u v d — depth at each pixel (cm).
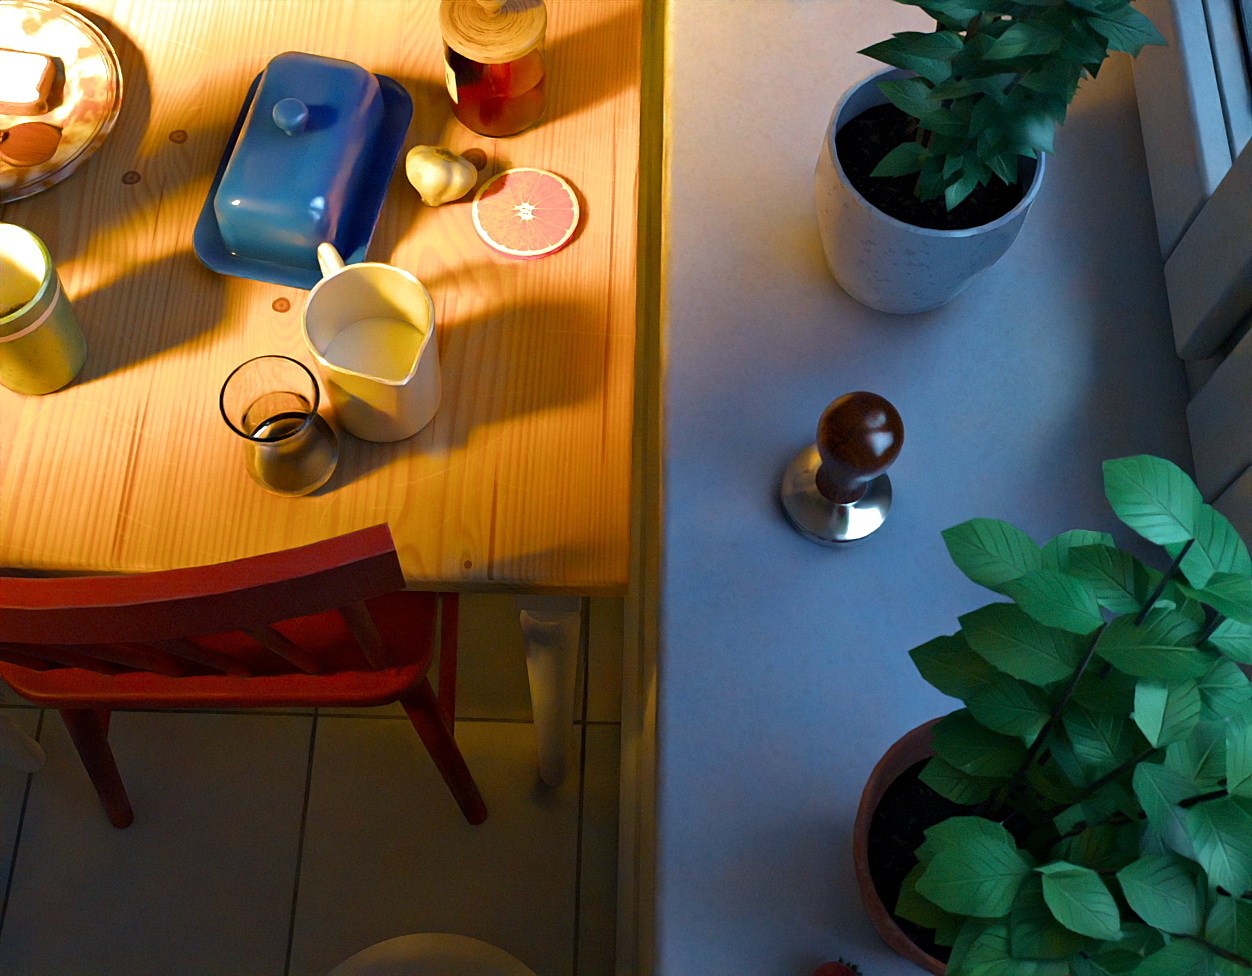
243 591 80.4
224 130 105.2
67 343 92.8
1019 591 49.5
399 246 101.8
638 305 173.1
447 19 98.5
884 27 91.6
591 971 153.1
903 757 63.4
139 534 91.9
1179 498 47.6
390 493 94.0
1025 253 85.0
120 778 147.8
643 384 166.6
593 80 108.8
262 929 153.1
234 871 155.4
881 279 77.4
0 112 103.8
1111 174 87.7
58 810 157.1
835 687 73.4
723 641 74.1
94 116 103.2
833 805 70.9
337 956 152.4
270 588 81.0
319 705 119.2
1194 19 80.0
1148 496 47.6
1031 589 49.5
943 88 66.9
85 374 96.4
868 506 75.8
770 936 68.2
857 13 92.0
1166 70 80.6
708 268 83.4
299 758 160.8
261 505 93.2
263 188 95.9
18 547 91.1
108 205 102.0
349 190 99.2
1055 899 49.1
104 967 150.7
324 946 152.7
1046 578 49.7
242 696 117.4
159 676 117.6
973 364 81.7
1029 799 59.1
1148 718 50.7
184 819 157.4
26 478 93.1
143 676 117.5
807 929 68.4
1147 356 82.5
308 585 81.9
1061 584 49.6
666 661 73.6
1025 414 80.5
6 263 92.1
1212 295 73.5
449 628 147.5
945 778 58.6
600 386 98.1
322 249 90.7
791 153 87.1
